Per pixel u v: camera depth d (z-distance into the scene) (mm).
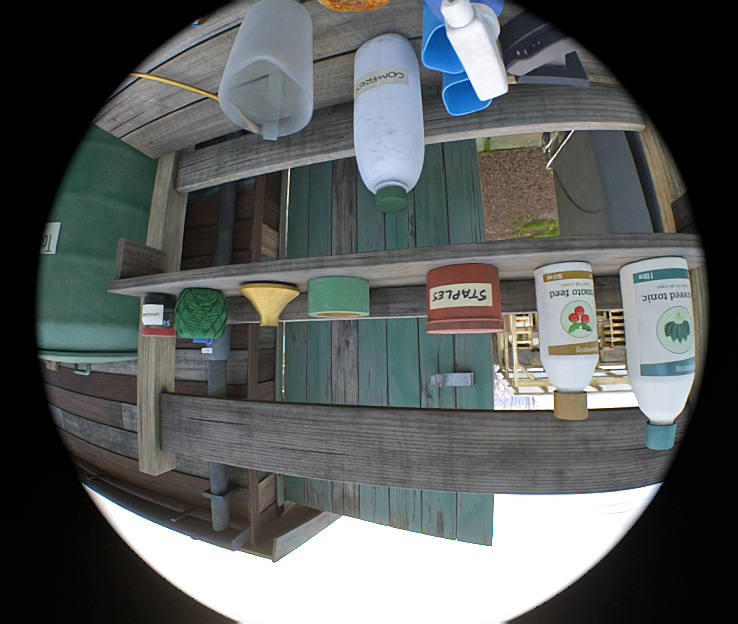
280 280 413
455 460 411
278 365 1328
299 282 428
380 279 415
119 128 497
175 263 614
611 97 400
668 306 280
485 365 1009
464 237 1082
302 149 532
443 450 416
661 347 282
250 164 559
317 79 448
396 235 1197
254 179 1244
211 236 1267
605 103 403
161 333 479
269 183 1327
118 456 1298
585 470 365
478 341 1027
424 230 1149
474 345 1031
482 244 315
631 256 296
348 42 381
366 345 1206
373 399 1170
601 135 1155
